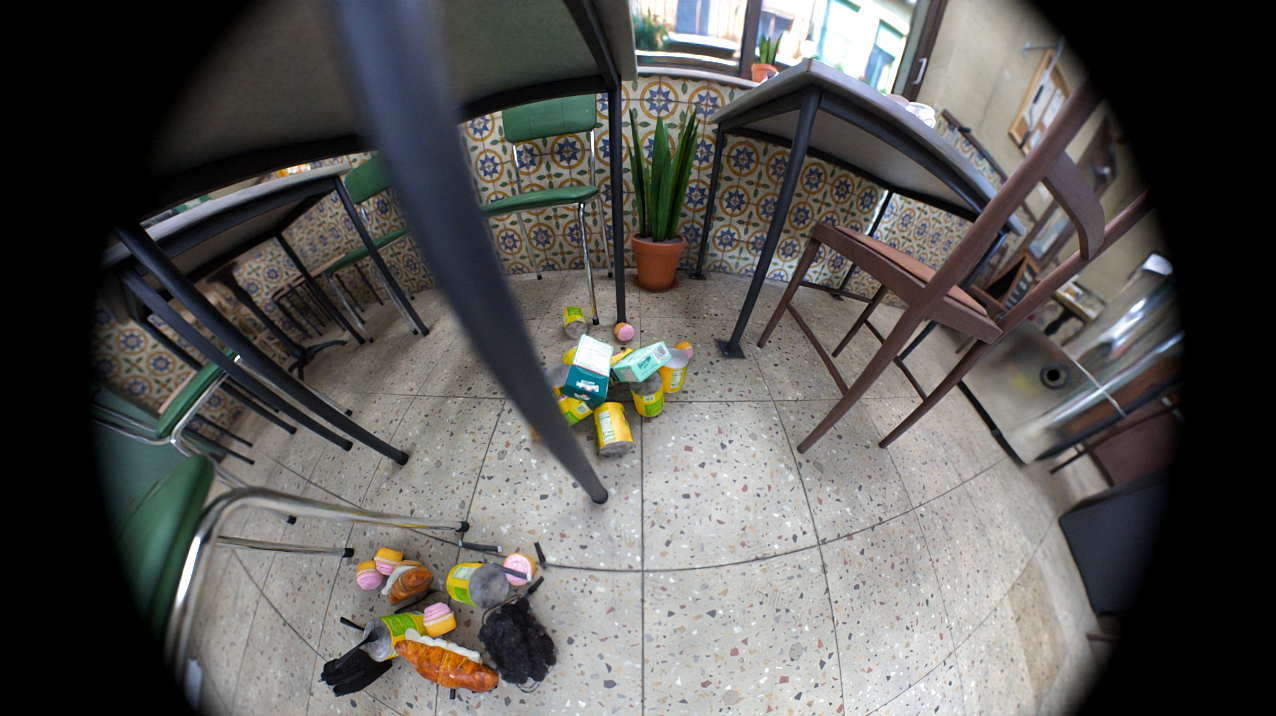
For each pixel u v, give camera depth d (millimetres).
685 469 480
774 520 396
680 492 447
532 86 255
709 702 186
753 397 608
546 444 179
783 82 199
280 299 623
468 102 251
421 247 53
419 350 744
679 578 338
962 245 117
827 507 399
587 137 657
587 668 230
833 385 640
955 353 855
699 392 619
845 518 376
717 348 739
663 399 564
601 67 186
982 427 474
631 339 760
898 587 247
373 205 667
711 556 361
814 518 388
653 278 937
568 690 200
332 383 619
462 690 166
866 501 392
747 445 514
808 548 349
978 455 399
